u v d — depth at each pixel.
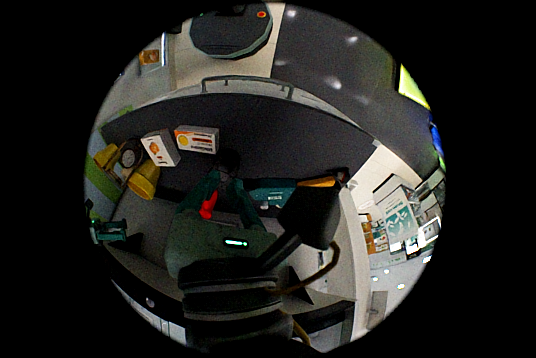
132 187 0.197
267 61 0.554
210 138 0.170
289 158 0.229
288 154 0.221
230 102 0.143
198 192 0.109
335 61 0.456
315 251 0.426
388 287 1.190
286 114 0.157
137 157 0.219
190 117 0.156
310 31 0.291
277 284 0.328
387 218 1.306
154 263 0.262
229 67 0.584
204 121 0.166
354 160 0.214
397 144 0.876
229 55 0.377
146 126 0.150
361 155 0.200
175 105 0.132
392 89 0.409
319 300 0.183
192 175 0.285
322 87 0.674
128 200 0.374
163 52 0.184
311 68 0.560
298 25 0.265
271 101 0.142
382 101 0.569
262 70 0.618
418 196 1.554
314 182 0.256
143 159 0.228
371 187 1.715
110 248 0.102
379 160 1.176
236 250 0.063
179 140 0.168
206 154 0.226
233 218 0.475
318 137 0.184
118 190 0.327
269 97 0.145
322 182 0.248
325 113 0.150
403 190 1.069
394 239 1.018
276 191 0.266
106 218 0.211
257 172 0.268
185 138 0.166
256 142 0.203
